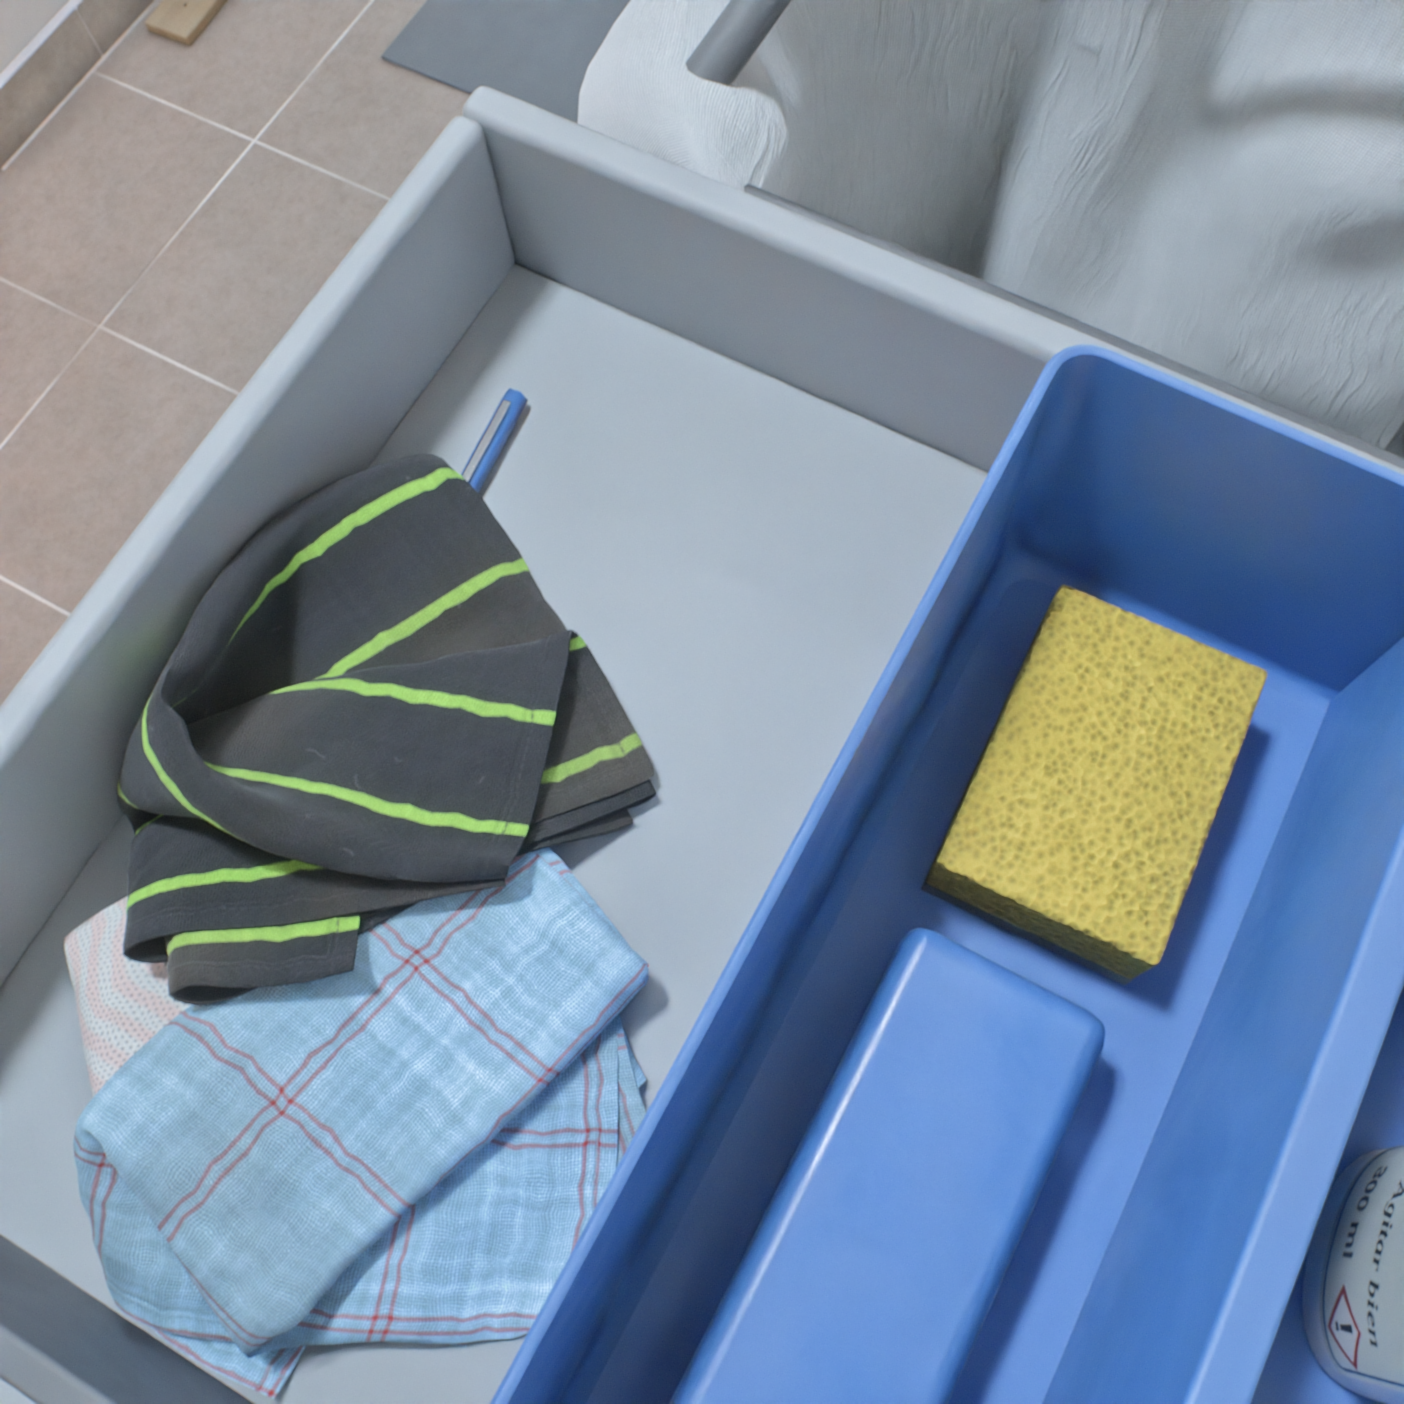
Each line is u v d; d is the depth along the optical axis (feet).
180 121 5.654
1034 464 1.268
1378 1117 1.226
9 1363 1.012
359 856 1.205
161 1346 1.178
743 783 1.369
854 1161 1.107
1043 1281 1.184
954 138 2.489
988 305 1.295
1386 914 0.946
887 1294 1.070
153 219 5.470
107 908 1.290
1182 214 2.400
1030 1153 1.106
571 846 1.350
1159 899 1.188
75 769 1.256
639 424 1.523
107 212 5.489
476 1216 1.199
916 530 1.467
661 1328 1.178
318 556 1.378
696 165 1.531
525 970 1.237
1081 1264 1.189
